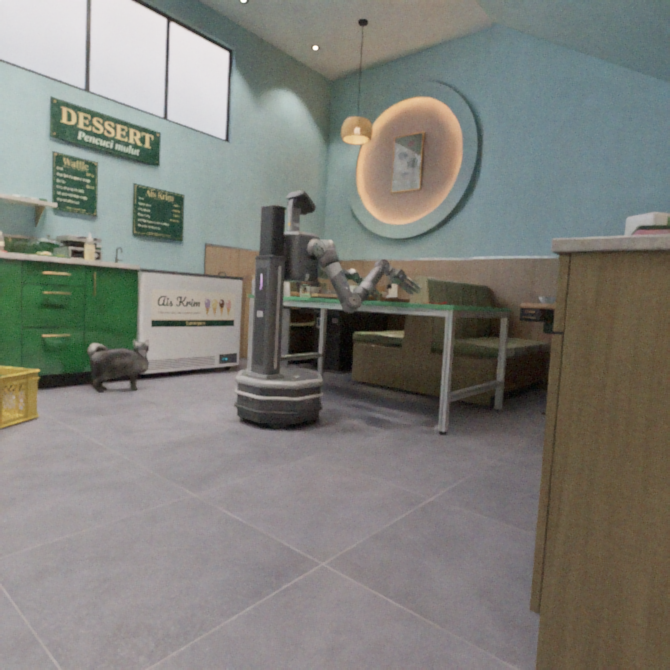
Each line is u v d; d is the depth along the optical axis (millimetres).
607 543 825
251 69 4957
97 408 2714
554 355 879
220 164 4763
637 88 3763
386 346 3880
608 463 822
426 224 5013
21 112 3427
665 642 773
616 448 814
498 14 4229
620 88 3838
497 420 2948
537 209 4271
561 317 870
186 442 2191
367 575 1208
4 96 3341
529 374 3930
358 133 4559
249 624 1005
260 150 5140
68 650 907
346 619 1038
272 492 1686
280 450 2150
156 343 3683
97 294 3309
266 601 1084
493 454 2261
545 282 4218
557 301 874
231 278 4181
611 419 818
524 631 1030
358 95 5652
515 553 1357
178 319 3812
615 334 812
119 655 902
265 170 5217
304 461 2023
